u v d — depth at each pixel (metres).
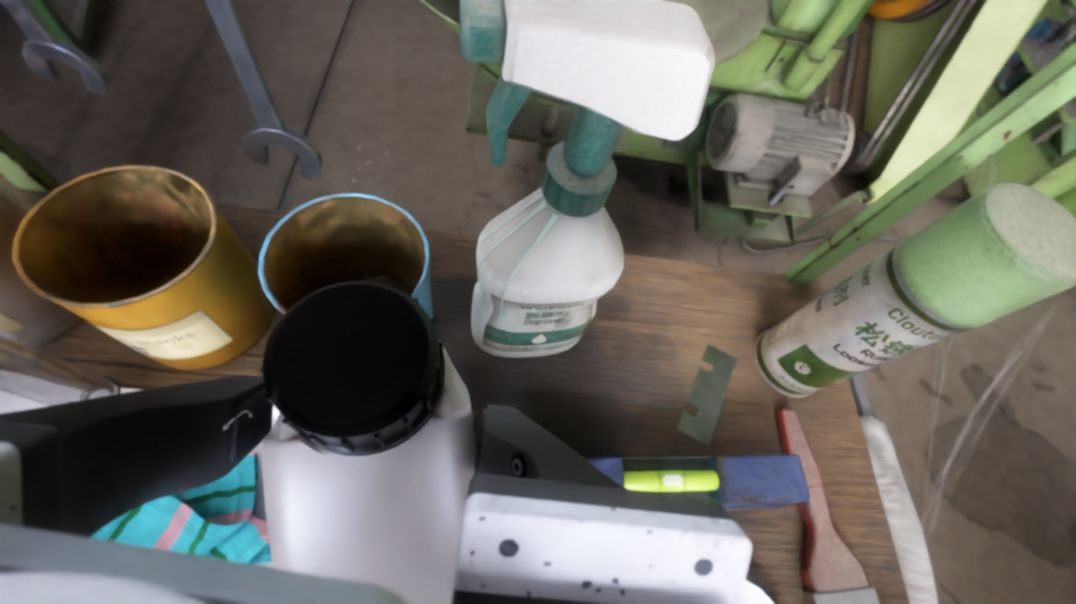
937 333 0.278
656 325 0.410
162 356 0.301
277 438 0.126
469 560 0.067
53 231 0.264
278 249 0.279
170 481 0.109
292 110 1.460
